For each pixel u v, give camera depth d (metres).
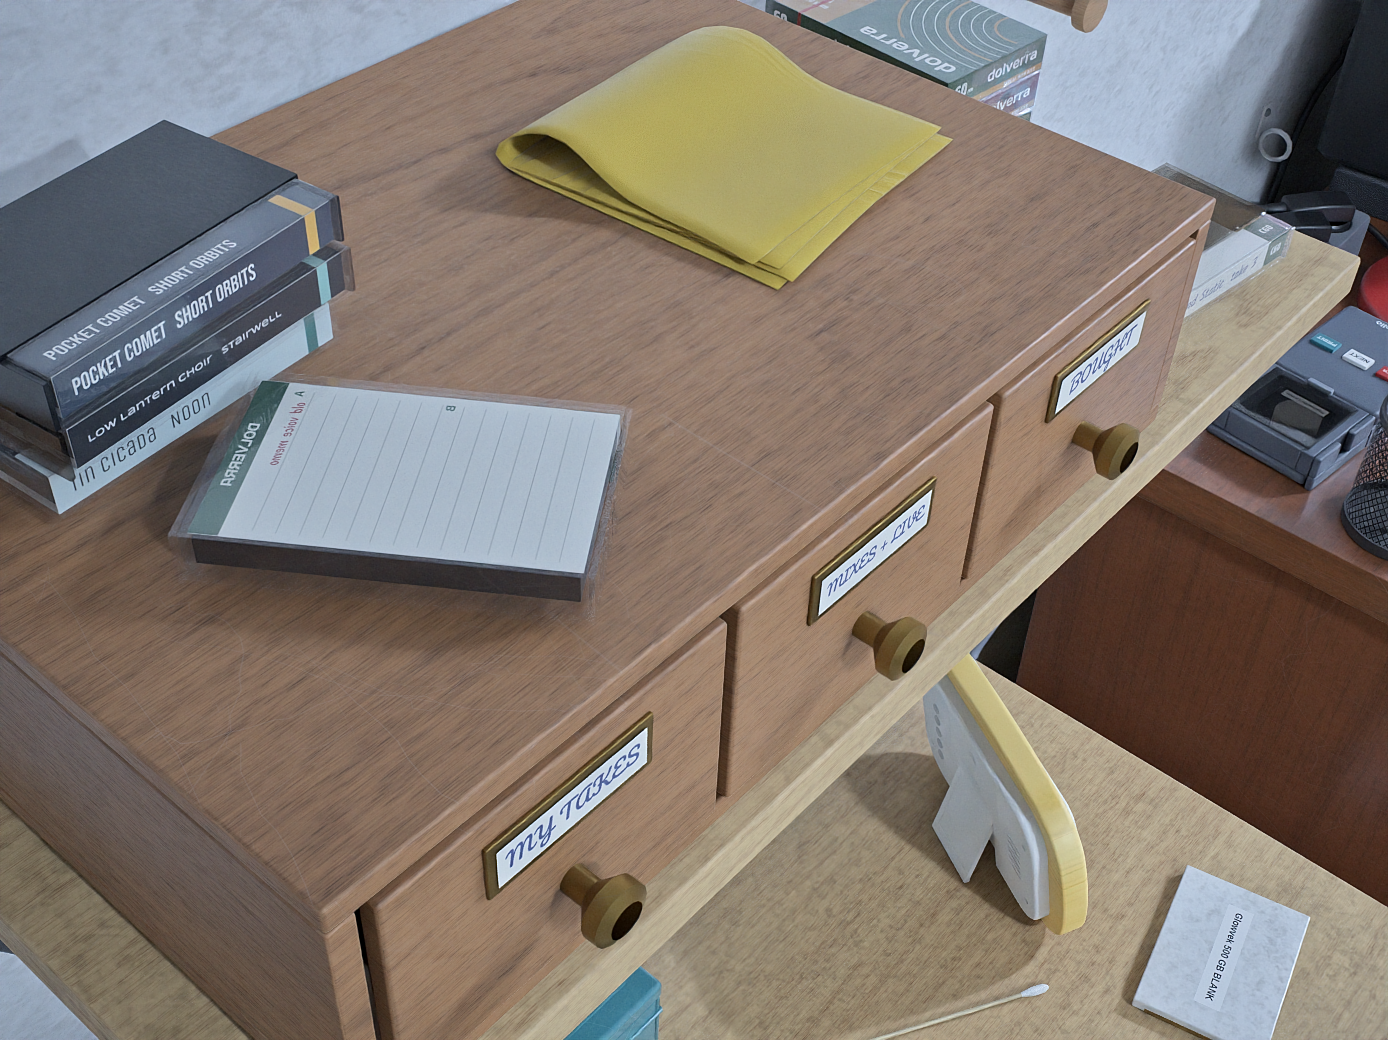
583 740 0.423
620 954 0.489
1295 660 1.271
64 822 0.478
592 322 0.535
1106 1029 0.903
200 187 0.491
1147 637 1.360
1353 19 1.560
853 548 0.491
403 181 0.593
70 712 0.422
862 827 0.995
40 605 0.436
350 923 0.382
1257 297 0.742
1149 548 1.312
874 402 0.510
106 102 0.581
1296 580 1.234
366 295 0.542
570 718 0.416
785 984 0.916
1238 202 1.554
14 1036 0.775
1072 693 1.452
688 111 0.612
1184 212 0.595
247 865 0.387
